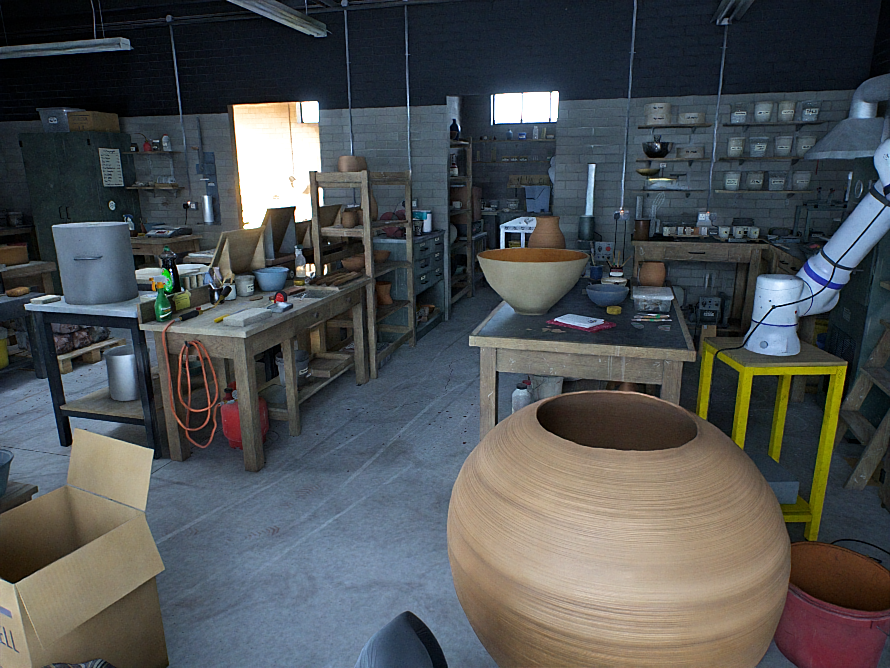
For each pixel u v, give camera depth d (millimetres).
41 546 1822
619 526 840
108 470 1793
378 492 2841
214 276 3575
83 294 3068
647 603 810
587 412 1277
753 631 854
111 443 1797
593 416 1289
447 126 5628
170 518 2641
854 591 1927
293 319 3284
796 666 1831
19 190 7143
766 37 4757
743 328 4780
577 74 5193
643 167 5237
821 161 4868
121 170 6451
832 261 2235
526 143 8422
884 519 2591
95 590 1562
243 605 2107
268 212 4013
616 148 5257
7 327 5061
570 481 892
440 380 4351
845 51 4642
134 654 1737
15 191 7163
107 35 6315
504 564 892
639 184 5280
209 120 6244
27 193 7122
